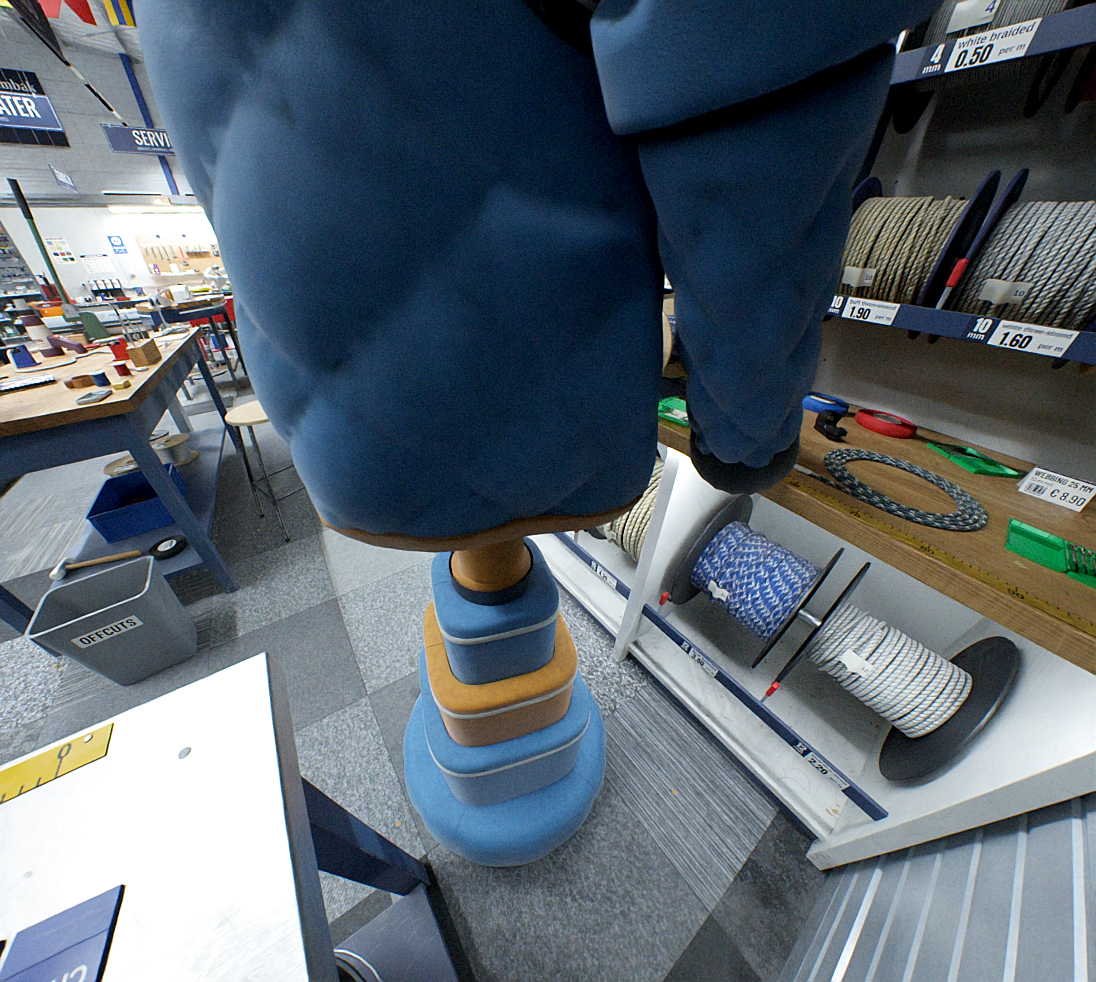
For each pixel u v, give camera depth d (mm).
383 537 252
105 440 963
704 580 1035
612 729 1067
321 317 150
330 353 162
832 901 674
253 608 1374
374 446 194
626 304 189
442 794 769
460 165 134
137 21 104
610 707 1125
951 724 610
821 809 808
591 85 132
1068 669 471
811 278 140
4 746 884
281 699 284
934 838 534
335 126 114
